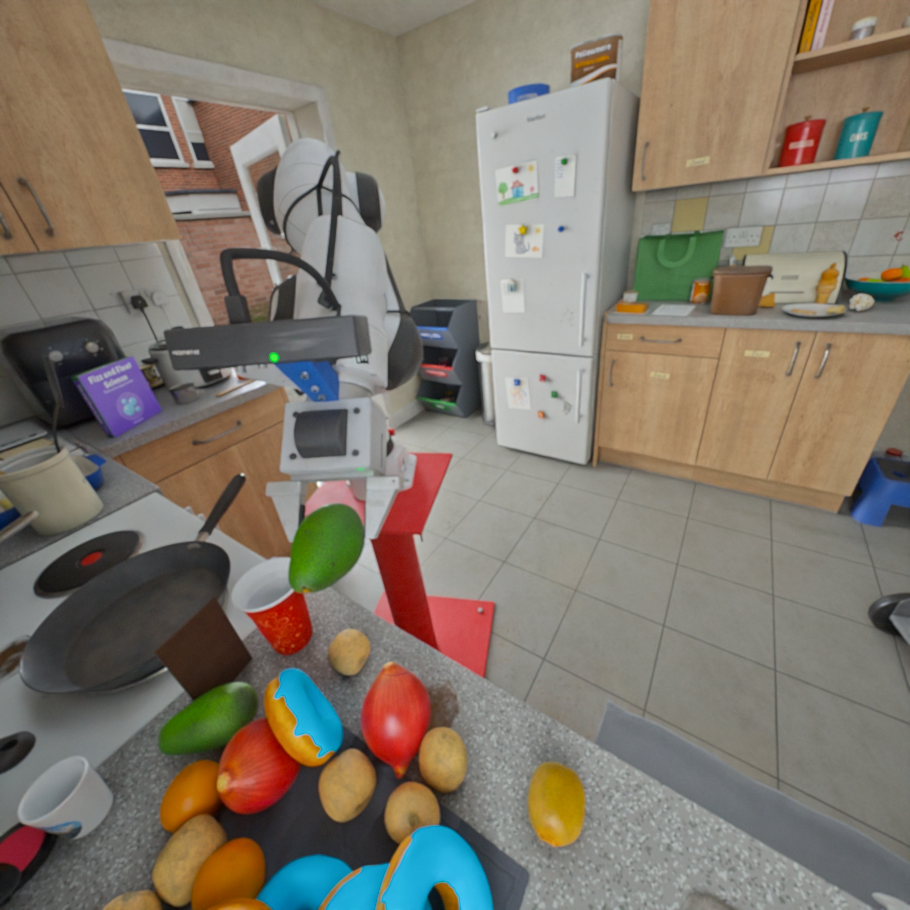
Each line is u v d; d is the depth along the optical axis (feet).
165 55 4.984
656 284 6.650
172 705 1.525
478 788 1.212
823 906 0.951
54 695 1.621
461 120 7.908
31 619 1.983
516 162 5.802
